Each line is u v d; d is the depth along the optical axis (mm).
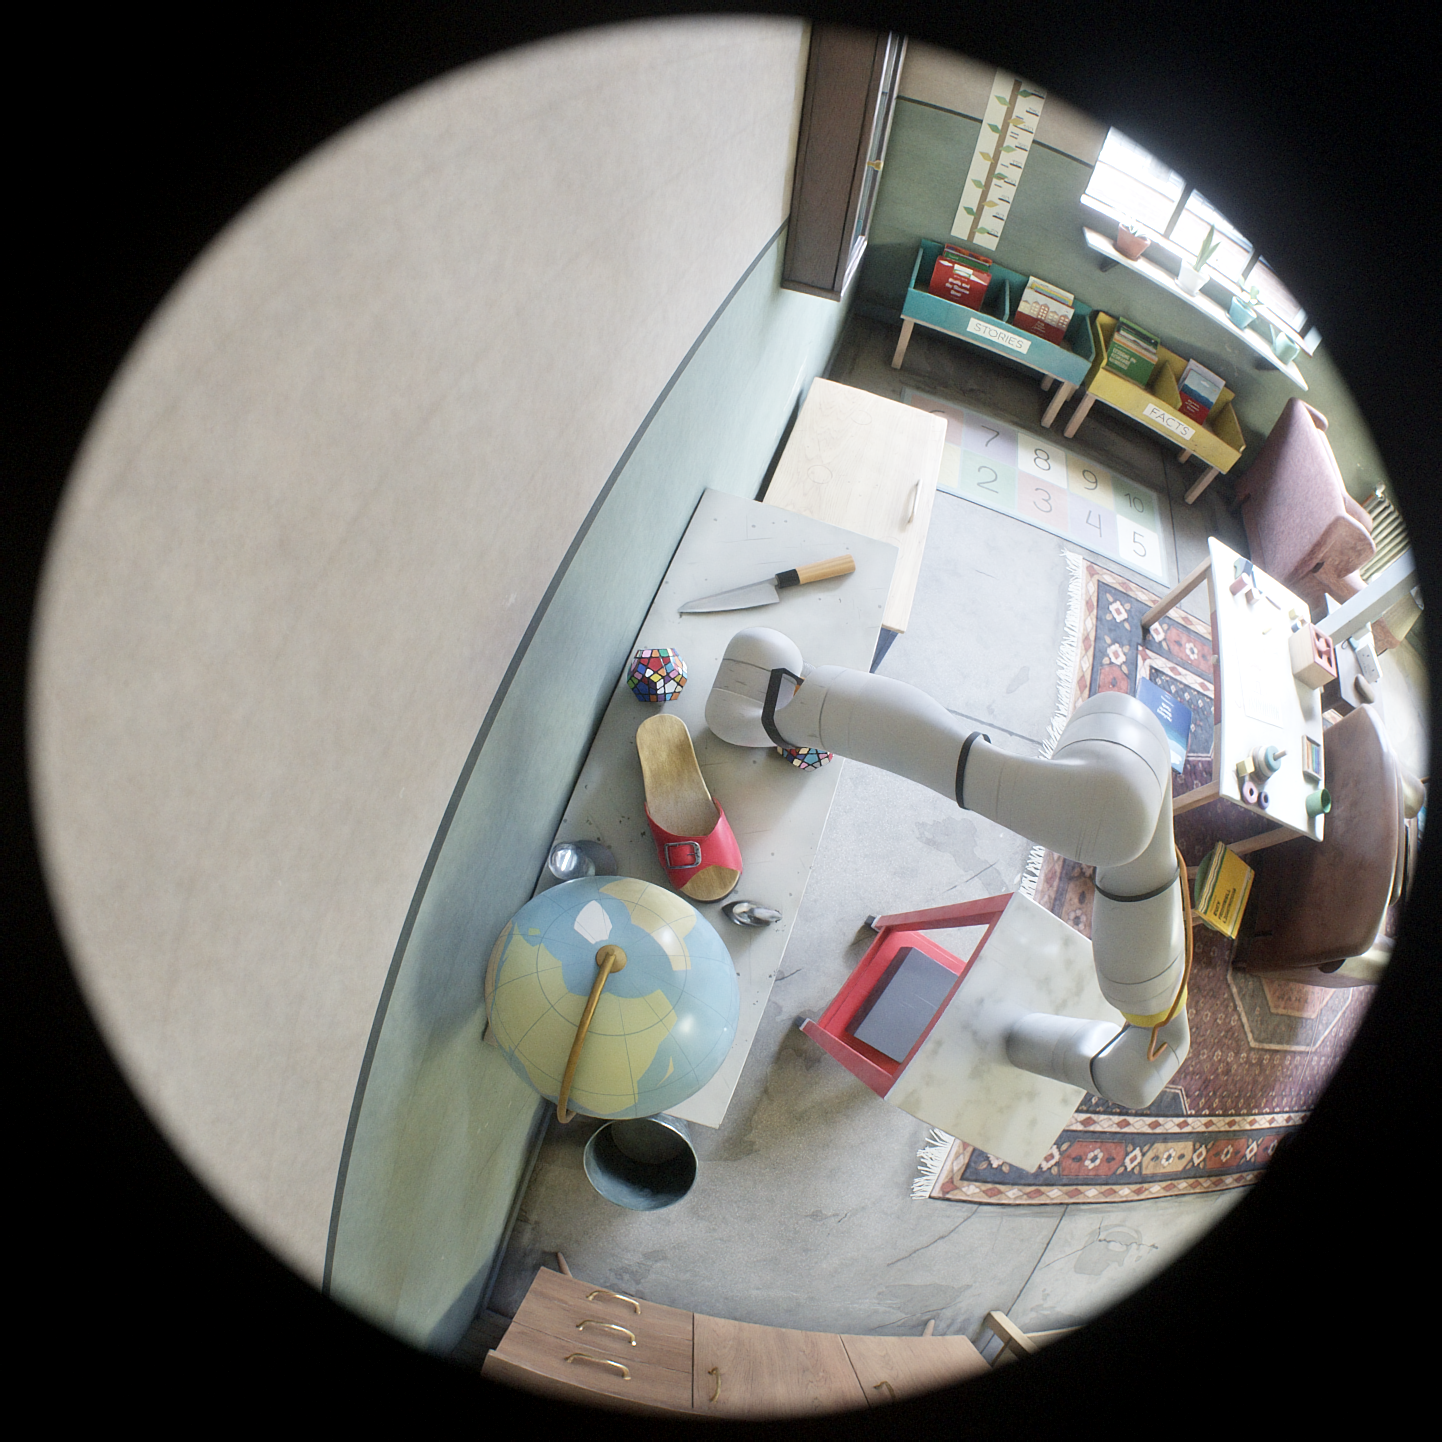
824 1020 1420
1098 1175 1397
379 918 420
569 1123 1473
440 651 417
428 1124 597
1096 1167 1409
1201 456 2038
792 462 1665
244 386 166
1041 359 2054
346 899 368
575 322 410
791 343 1345
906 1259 1328
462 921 596
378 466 279
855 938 1686
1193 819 1820
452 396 315
